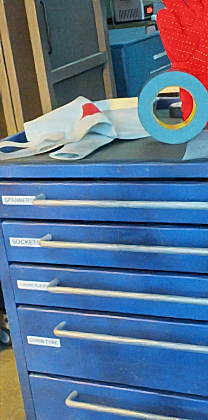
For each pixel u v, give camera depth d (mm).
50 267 1509
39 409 1629
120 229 1404
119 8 4207
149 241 1383
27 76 2713
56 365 1572
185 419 1418
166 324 1419
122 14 4208
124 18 4210
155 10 4159
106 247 1379
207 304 1318
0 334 2706
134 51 3393
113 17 4466
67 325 1528
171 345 1378
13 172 1486
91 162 1416
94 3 3009
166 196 1340
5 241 1538
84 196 1419
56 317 1535
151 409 1493
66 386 1576
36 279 1530
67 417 1599
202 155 1318
